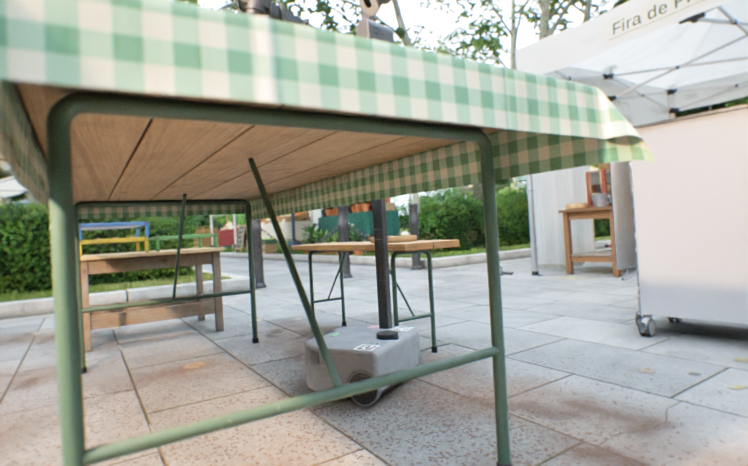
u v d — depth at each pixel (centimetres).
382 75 53.7
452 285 401.3
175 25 41.7
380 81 53.5
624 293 303.5
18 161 61.2
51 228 53.9
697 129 175.0
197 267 295.3
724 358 156.1
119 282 460.3
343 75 50.8
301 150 105.5
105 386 166.0
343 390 73.2
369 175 139.4
